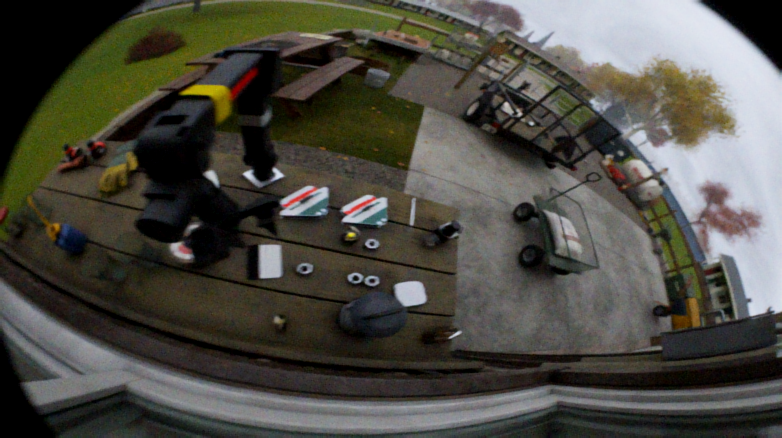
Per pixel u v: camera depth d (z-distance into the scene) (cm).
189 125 12.8
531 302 198.6
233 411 14.0
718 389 11.1
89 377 5.7
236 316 42.6
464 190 220.1
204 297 40.6
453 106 307.9
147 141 10.9
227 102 16.9
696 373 15.7
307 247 55.9
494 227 215.8
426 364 42.4
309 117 181.8
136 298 31.7
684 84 594.3
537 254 192.4
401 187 189.2
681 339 29.9
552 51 3893.0
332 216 61.8
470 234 199.0
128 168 35.7
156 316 28.3
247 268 47.2
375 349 52.8
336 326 51.4
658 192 522.0
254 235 52.2
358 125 202.1
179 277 39.1
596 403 22.9
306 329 48.3
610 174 553.4
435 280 67.2
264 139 38.9
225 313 41.7
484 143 283.6
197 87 13.1
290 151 159.4
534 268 217.7
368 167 184.1
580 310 227.7
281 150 156.3
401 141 215.5
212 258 21.8
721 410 7.7
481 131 299.2
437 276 68.0
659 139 2844.7
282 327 44.7
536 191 283.5
